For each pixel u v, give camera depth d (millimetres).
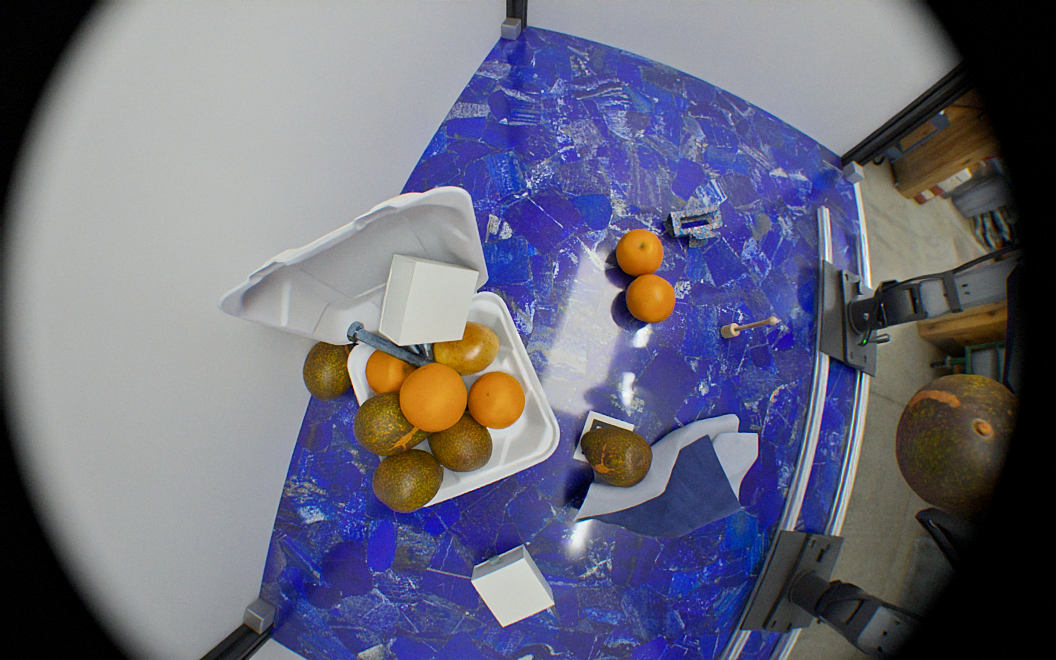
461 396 292
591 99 537
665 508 368
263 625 297
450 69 460
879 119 394
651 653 323
